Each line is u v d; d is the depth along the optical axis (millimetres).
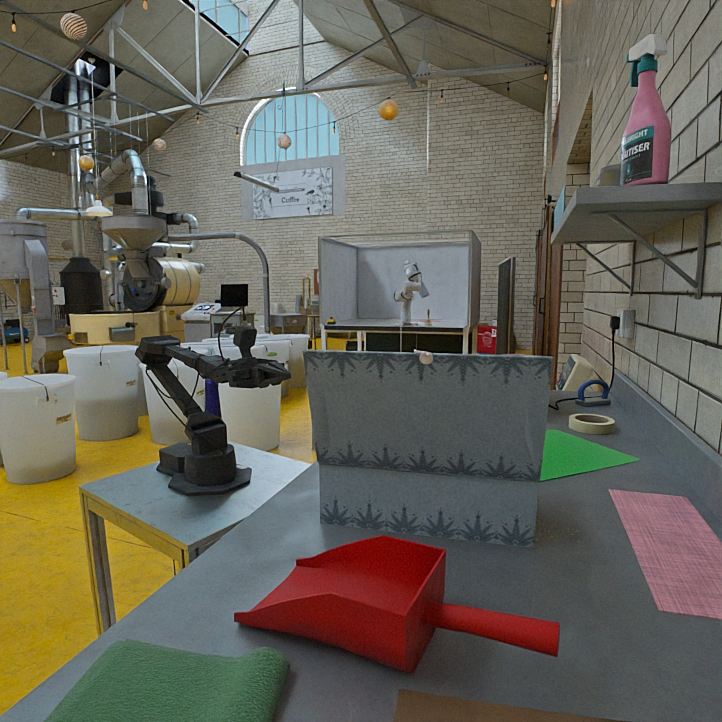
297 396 5711
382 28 6196
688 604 492
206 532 967
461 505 638
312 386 627
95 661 419
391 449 637
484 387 567
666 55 1100
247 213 13521
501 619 401
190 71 12299
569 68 3720
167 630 468
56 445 3126
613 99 1804
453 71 7665
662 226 1097
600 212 902
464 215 10088
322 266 4949
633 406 1238
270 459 1397
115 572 2089
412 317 5910
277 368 1056
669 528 659
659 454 968
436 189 10199
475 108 9702
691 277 924
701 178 877
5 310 12087
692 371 901
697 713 358
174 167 14111
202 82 12906
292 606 437
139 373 4738
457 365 564
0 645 1610
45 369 7231
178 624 478
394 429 623
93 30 9750
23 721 355
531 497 613
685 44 961
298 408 5122
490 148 9723
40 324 7363
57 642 1641
